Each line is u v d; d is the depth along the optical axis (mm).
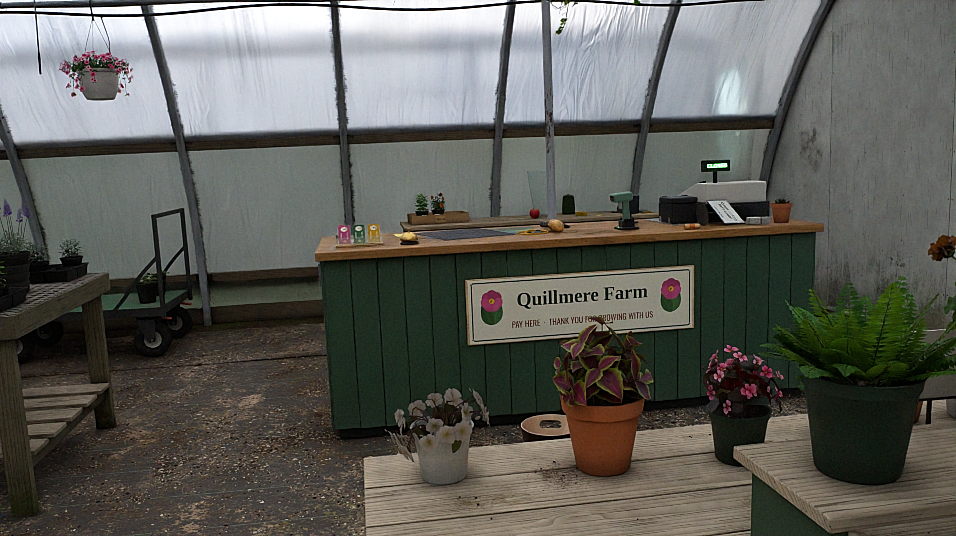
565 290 3549
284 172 5930
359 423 3506
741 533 1151
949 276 4580
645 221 4146
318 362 4942
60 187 5711
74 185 5720
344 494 2955
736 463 1393
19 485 2827
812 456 1061
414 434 1373
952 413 1582
